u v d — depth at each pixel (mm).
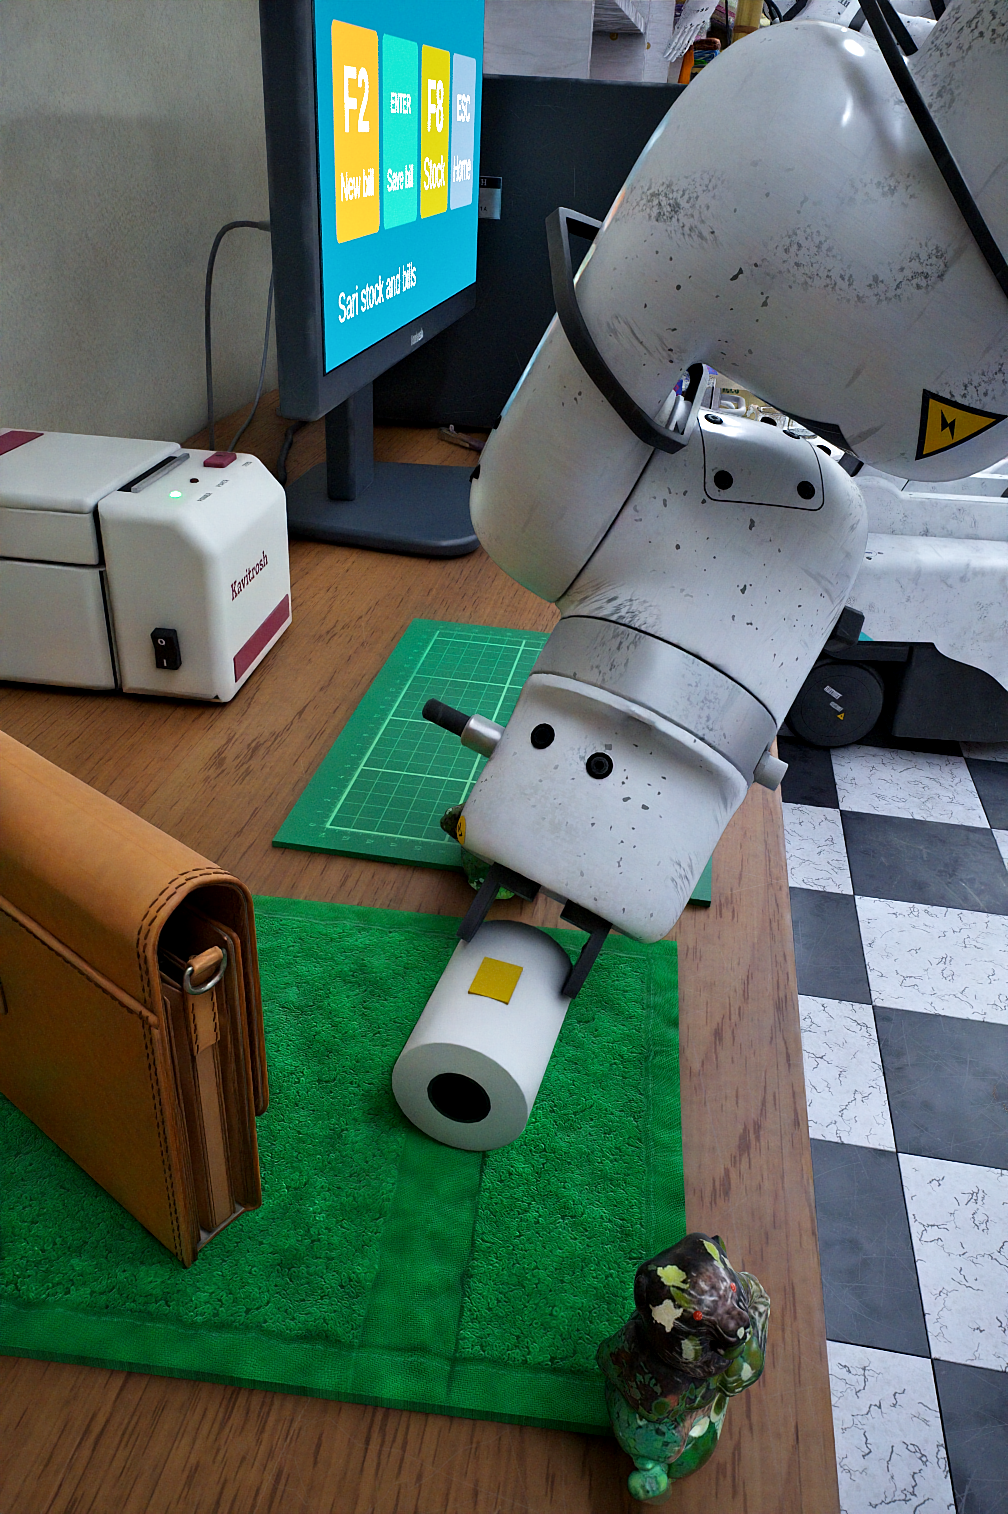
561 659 334
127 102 837
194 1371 262
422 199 743
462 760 518
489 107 924
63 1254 287
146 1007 244
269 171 538
